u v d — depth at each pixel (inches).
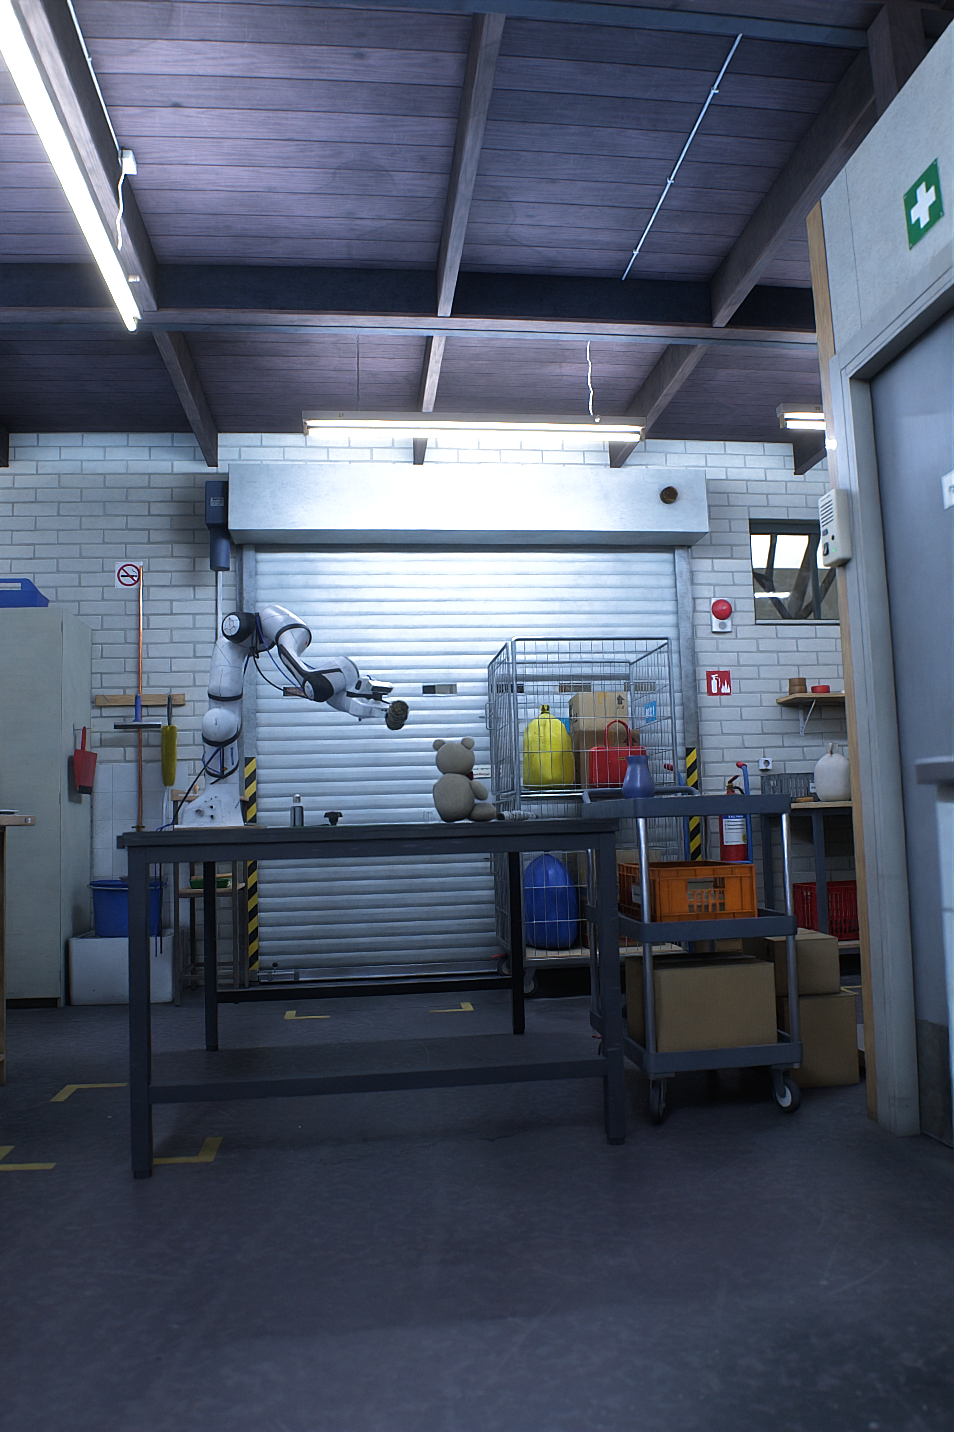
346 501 204.32
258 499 202.21
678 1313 63.01
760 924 105.53
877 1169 87.21
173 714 209.87
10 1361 58.26
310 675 117.18
